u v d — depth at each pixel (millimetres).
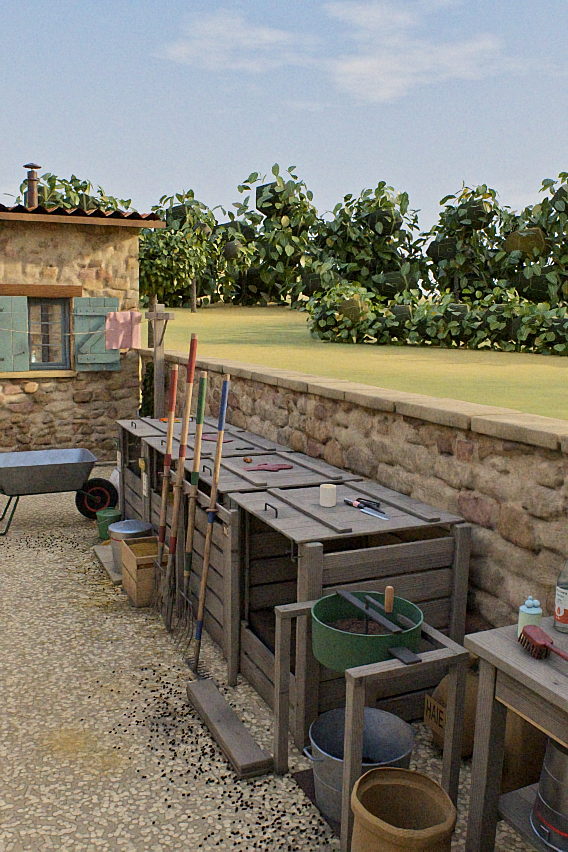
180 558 4298
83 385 8684
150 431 5453
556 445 2790
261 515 3228
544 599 2954
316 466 4210
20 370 8316
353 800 2108
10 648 3886
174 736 3110
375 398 3970
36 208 8426
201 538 4173
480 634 2309
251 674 3544
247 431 5827
